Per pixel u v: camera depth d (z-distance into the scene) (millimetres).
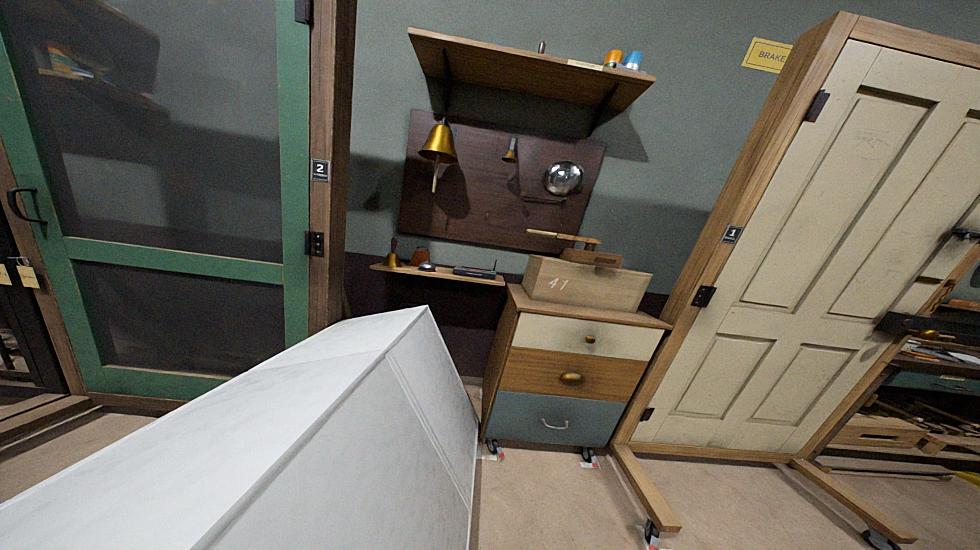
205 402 460
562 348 907
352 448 387
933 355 1132
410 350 681
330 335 761
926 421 1392
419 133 1099
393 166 1157
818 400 1045
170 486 269
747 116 1130
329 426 360
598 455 1154
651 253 1324
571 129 1128
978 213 806
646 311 1427
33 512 269
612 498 958
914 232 825
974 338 1548
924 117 717
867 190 781
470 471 833
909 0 1012
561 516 868
